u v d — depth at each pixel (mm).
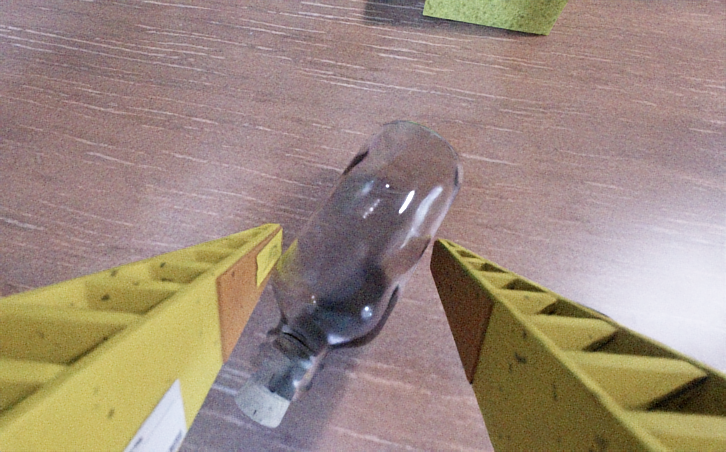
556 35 167
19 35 175
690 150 139
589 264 121
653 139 142
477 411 104
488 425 57
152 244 128
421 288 119
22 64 167
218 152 144
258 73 161
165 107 154
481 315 62
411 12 176
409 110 151
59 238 130
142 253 126
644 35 166
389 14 176
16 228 132
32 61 168
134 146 146
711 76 155
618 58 160
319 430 103
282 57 165
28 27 177
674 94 151
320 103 153
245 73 161
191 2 183
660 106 149
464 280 73
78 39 173
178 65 164
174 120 151
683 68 157
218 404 106
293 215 131
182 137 147
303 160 141
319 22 174
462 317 72
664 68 157
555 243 125
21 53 170
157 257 63
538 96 152
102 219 132
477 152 141
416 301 117
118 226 131
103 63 166
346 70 161
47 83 161
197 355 54
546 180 135
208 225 130
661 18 171
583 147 141
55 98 158
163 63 165
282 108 153
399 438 102
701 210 129
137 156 144
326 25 173
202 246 73
